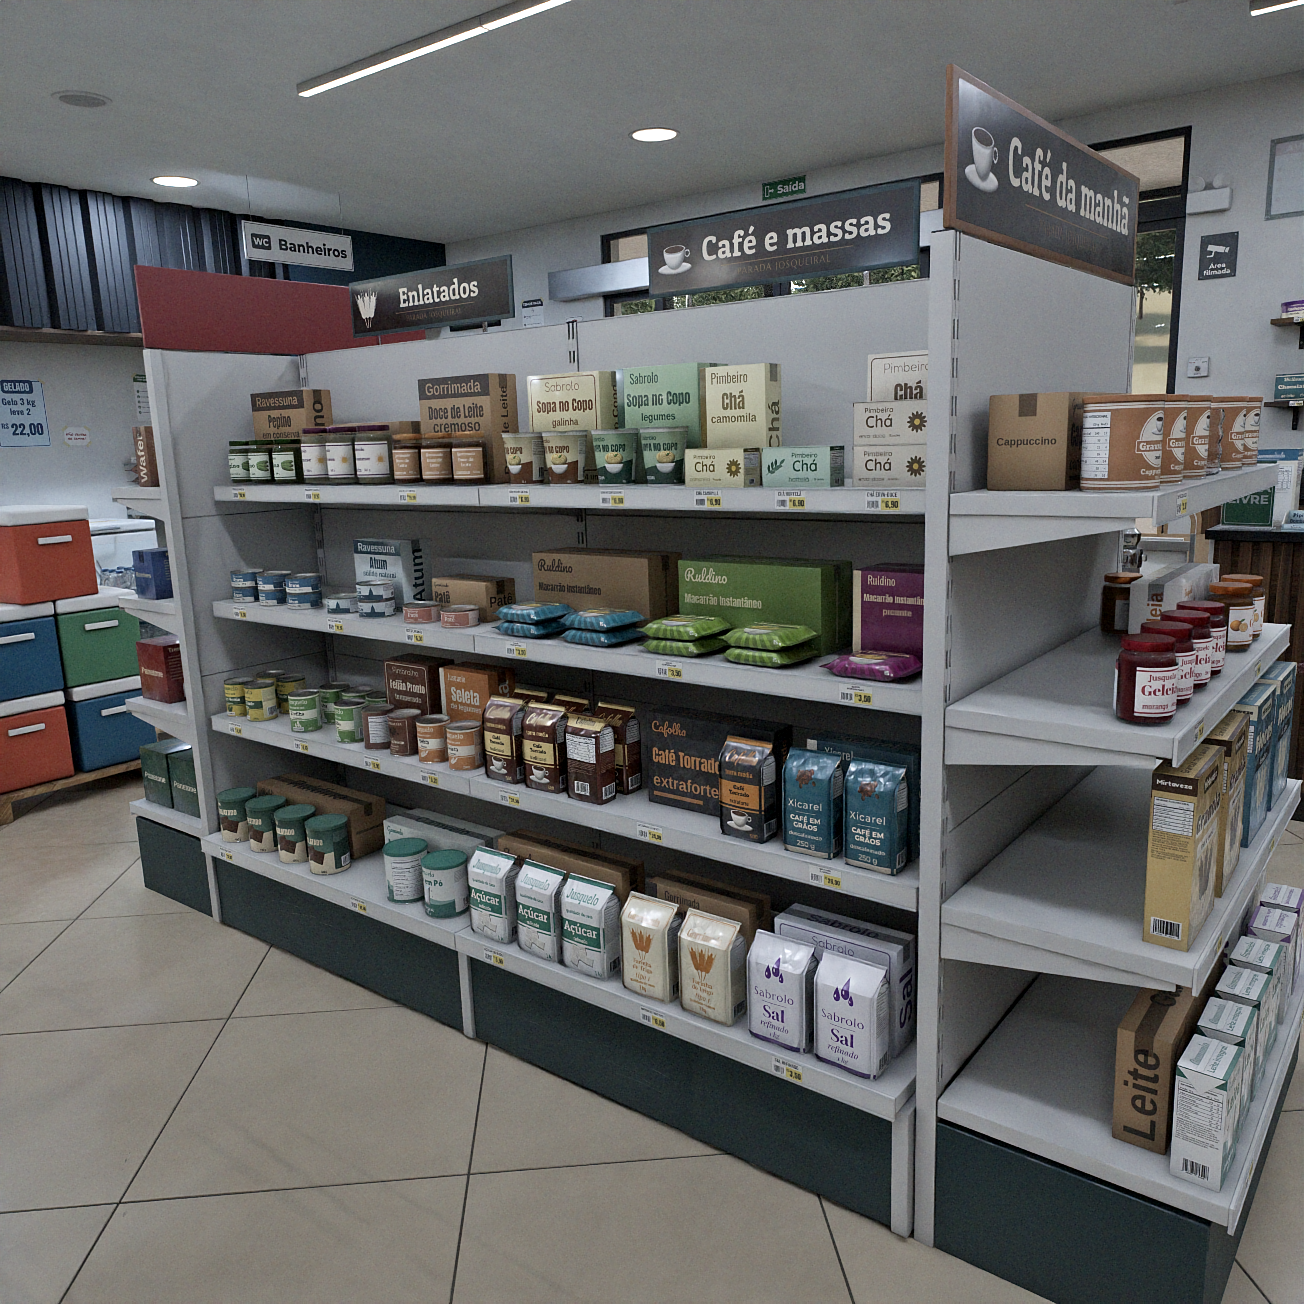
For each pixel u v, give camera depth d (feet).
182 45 13.073
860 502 5.469
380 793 10.167
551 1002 7.009
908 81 15.348
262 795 9.451
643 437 6.363
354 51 13.443
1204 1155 4.692
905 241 6.192
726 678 6.022
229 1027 7.899
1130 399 4.401
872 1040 5.497
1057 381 5.825
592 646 6.712
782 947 5.862
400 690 8.212
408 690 8.153
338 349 10.137
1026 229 5.279
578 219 23.979
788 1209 5.864
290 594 8.606
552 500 6.774
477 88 14.998
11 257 19.131
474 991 7.493
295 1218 5.929
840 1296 5.269
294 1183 6.208
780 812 6.230
